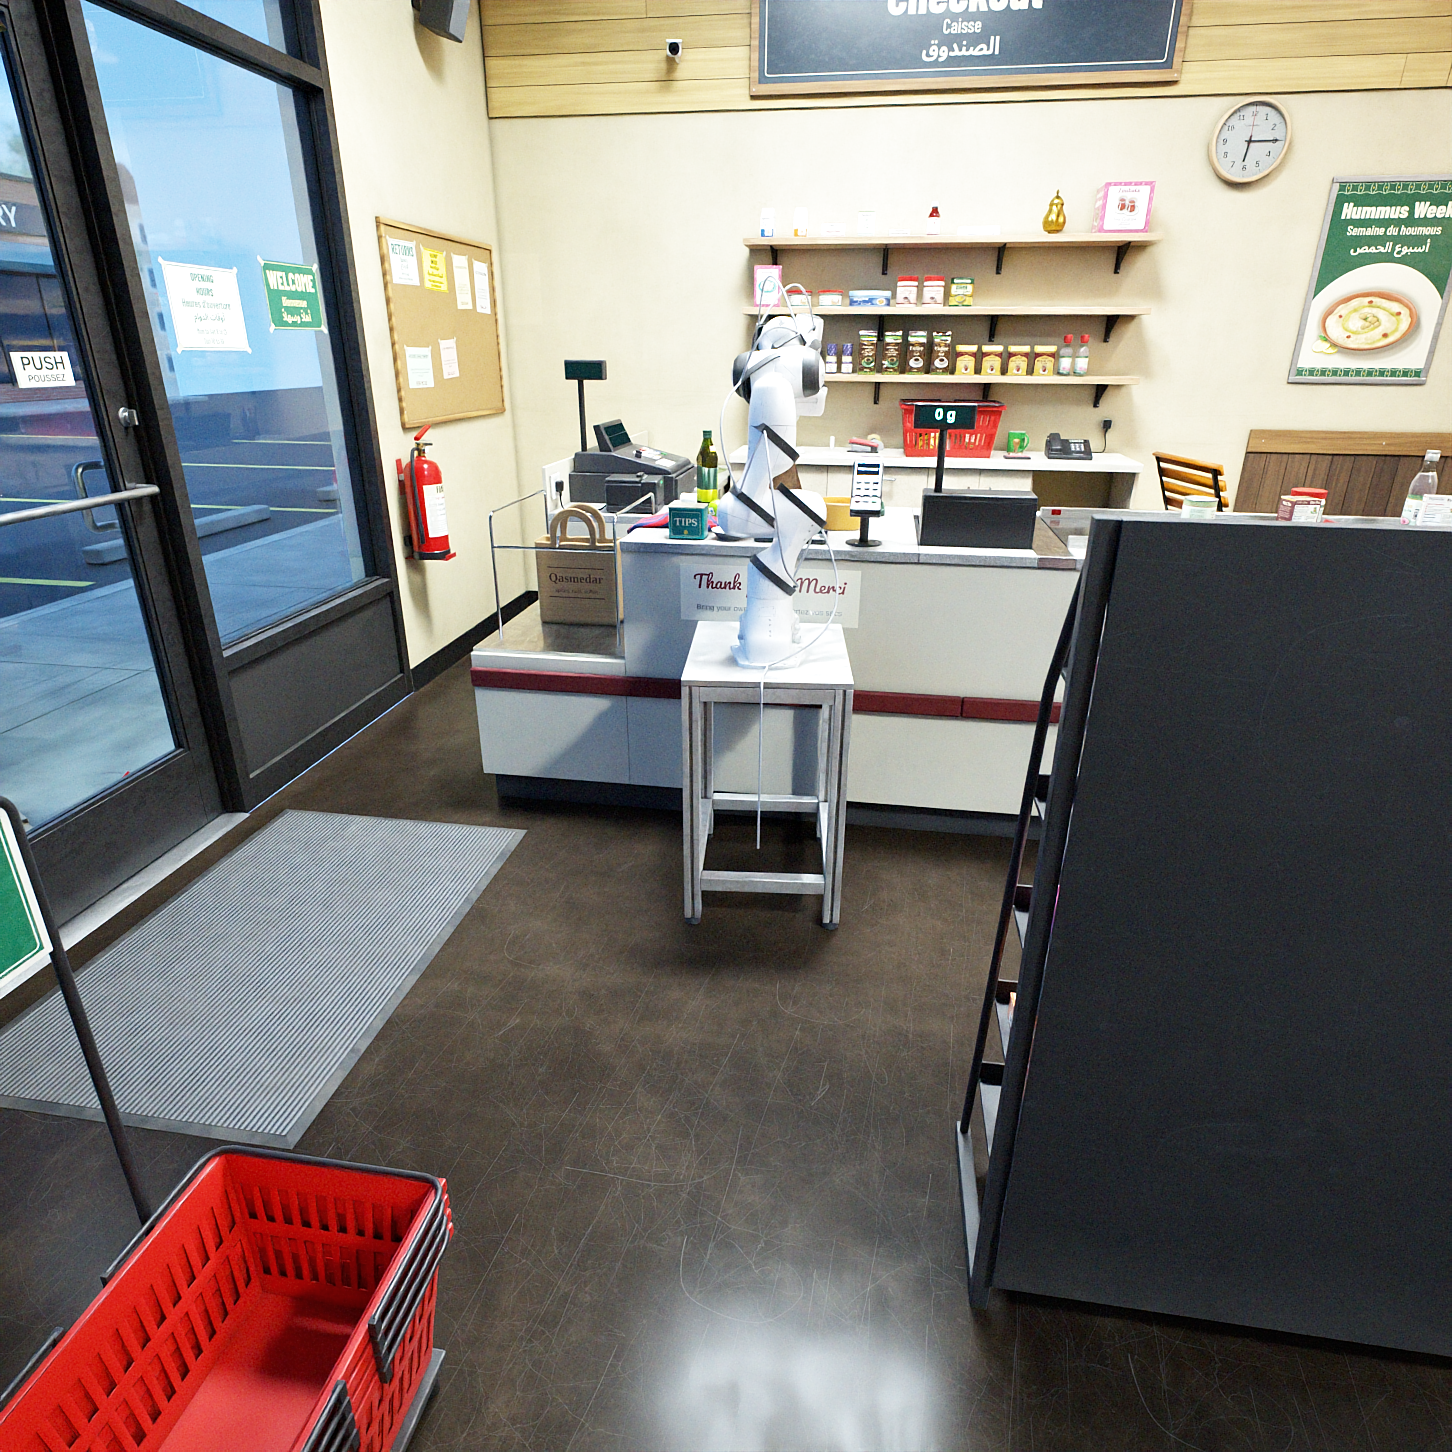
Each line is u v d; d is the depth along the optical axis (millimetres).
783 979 2112
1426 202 3740
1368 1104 1136
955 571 2414
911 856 2624
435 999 2041
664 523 2676
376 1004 2015
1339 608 921
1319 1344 1344
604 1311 1384
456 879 2487
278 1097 1765
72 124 2129
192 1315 1141
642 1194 1575
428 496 3564
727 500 2084
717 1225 1521
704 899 2414
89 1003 2013
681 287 4319
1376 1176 1175
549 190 4251
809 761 2693
